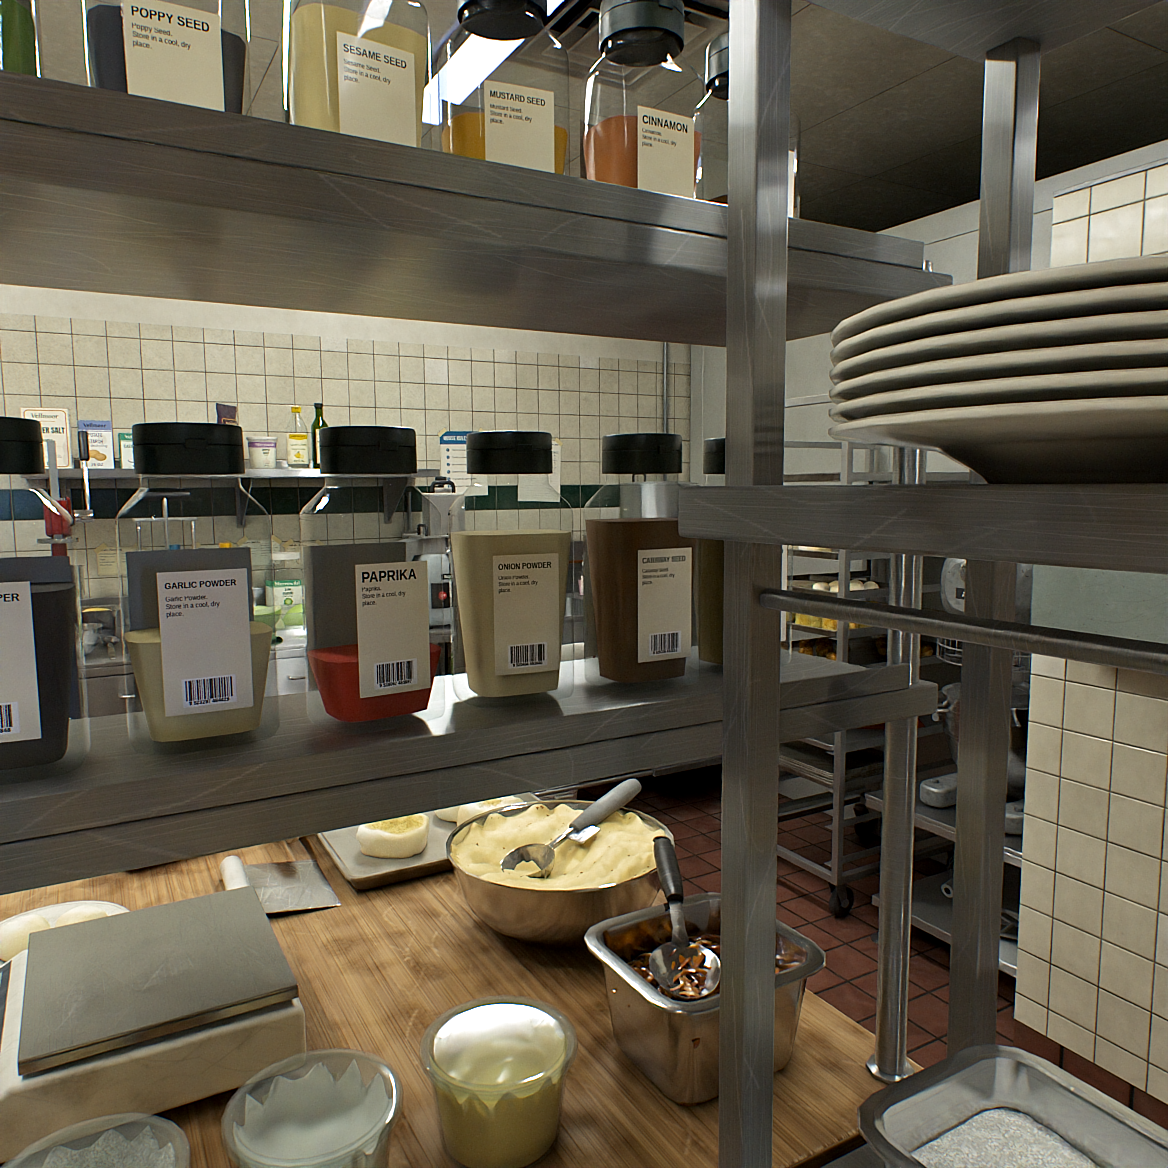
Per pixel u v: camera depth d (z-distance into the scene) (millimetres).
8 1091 649
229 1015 725
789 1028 752
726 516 486
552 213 513
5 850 407
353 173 456
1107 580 1672
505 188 498
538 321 730
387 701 594
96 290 603
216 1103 729
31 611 481
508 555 635
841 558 2713
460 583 660
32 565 536
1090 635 351
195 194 422
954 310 295
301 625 3242
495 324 742
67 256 515
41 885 416
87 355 3156
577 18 2499
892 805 729
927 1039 2252
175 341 3290
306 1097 624
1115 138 3390
